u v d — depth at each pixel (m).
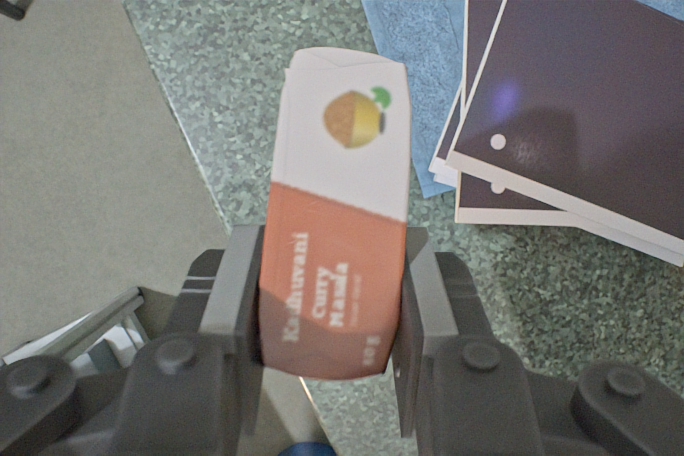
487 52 0.355
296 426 1.311
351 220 0.095
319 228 0.095
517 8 0.352
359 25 0.395
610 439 0.065
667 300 0.432
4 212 1.215
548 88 0.360
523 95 0.359
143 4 0.382
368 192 0.096
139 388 0.068
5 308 1.236
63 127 1.208
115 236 1.240
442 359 0.075
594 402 0.068
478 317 0.092
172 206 1.242
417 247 0.104
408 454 0.428
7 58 1.183
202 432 0.062
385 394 0.422
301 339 0.092
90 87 1.204
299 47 0.393
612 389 0.068
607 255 0.424
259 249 0.102
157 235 1.246
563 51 0.358
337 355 0.092
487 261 0.417
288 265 0.093
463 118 0.361
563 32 0.356
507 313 0.422
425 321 0.084
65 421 0.066
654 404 0.067
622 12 0.358
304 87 0.098
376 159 0.097
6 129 1.198
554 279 0.423
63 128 1.208
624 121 0.367
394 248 0.096
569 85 0.361
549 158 0.367
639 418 0.065
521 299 0.422
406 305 0.089
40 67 1.191
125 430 0.062
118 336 1.112
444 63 0.397
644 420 0.065
